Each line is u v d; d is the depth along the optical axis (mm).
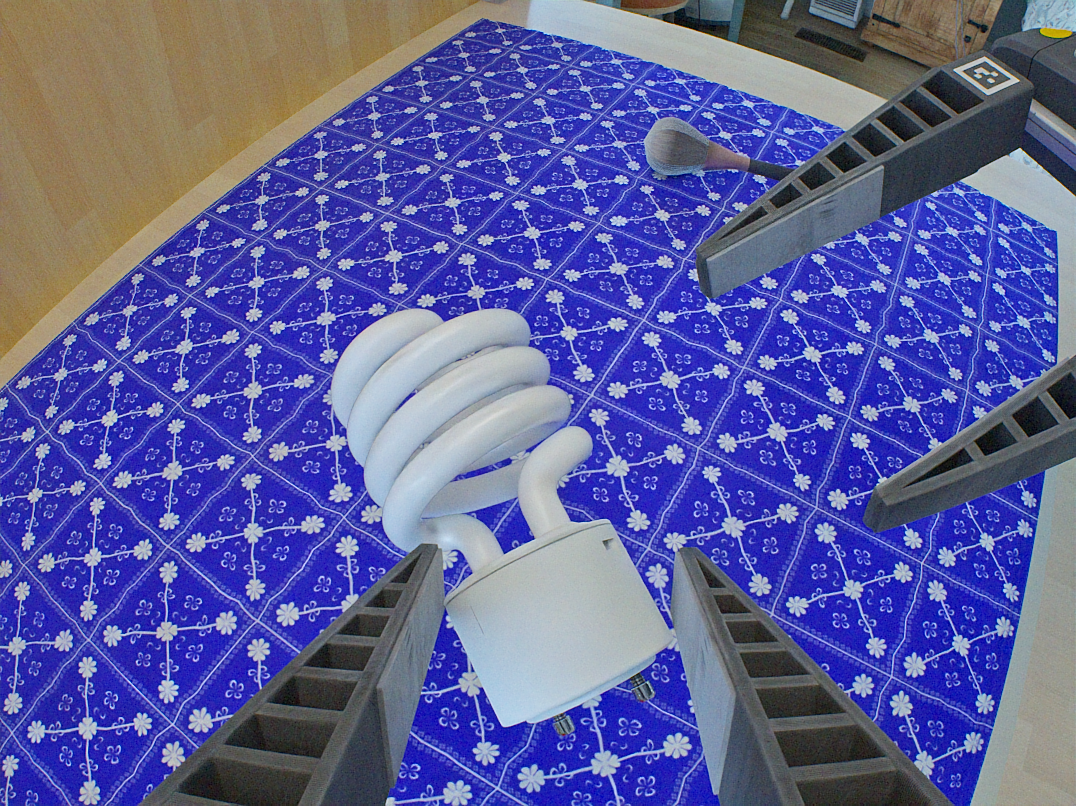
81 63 355
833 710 97
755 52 627
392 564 323
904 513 142
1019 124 181
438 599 158
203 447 359
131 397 378
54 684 279
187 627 301
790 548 327
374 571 321
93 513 333
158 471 349
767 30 2556
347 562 323
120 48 374
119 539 326
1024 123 182
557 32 637
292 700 104
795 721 93
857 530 332
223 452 357
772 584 317
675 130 457
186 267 441
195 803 73
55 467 349
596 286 426
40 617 298
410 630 127
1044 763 258
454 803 261
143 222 467
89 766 258
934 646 295
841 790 80
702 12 2449
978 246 464
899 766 79
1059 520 333
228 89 476
